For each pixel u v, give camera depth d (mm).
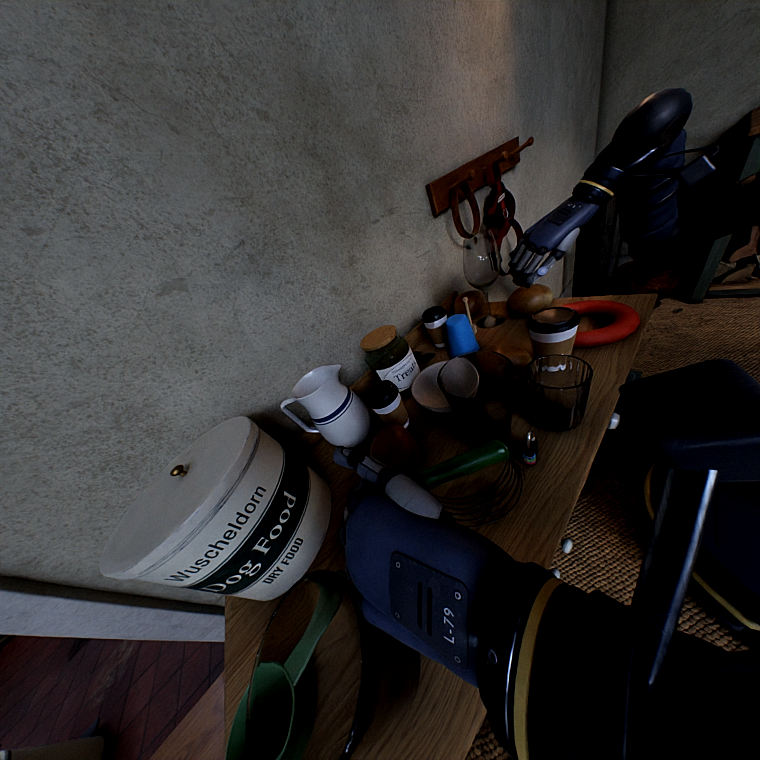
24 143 226
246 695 200
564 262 1376
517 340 461
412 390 407
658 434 54
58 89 230
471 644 85
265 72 330
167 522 208
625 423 885
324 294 473
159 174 291
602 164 301
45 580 312
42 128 230
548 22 726
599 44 1001
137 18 248
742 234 1020
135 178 279
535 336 335
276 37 327
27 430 273
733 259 999
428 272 650
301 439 482
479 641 77
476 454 192
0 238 231
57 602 311
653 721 52
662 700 54
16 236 237
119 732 863
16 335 252
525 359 344
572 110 980
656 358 1021
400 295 605
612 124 1173
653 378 62
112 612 354
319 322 480
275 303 418
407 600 101
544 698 58
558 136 953
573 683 56
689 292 1207
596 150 1272
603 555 655
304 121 376
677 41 909
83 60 234
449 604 91
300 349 469
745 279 998
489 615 79
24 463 277
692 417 51
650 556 57
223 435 305
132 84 259
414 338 629
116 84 252
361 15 388
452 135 585
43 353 267
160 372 340
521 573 85
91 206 263
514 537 230
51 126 233
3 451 265
